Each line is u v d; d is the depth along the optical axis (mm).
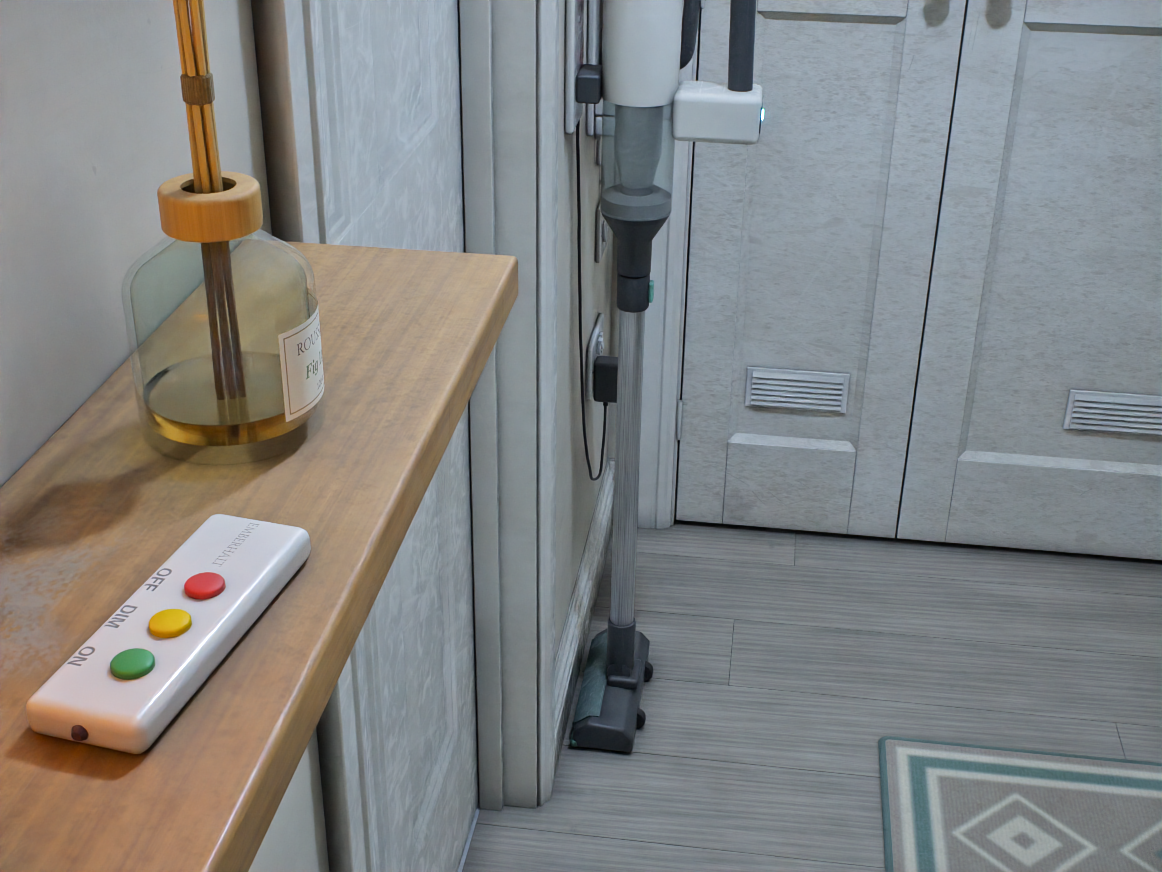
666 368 2539
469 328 638
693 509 2681
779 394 2553
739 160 2368
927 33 2236
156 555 475
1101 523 2579
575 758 2129
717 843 1980
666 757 2134
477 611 1878
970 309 2430
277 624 442
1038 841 1984
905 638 2401
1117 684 2300
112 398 574
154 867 353
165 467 526
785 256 2444
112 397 574
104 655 407
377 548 486
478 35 1535
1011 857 1957
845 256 2429
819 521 2656
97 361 584
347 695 939
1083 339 2438
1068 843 1982
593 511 2487
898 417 2539
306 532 469
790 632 2411
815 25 2264
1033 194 2338
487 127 1580
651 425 2595
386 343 623
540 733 1979
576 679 2276
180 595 434
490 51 1543
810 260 2441
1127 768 2118
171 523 492
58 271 546
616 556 2110
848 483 2612
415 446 542
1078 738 2183
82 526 490
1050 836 1993
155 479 518
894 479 2595
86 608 448
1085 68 2238
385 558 498
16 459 526
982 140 2299
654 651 2361
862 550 2636
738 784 2085
